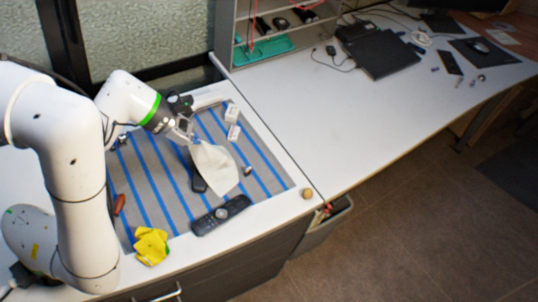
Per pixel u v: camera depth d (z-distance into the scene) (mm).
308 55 1610
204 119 1341
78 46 1431
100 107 961
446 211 1665
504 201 1692
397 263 1486
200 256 942
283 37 1657
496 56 1558
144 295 989
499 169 1837
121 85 969
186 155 1219
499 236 1556
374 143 1207
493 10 1665
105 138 928
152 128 1009
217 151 1113
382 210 1720
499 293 1383
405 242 1561
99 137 535
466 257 1483
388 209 1719
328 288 1437
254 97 1421
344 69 1528
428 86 1417
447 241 1543
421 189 1786
